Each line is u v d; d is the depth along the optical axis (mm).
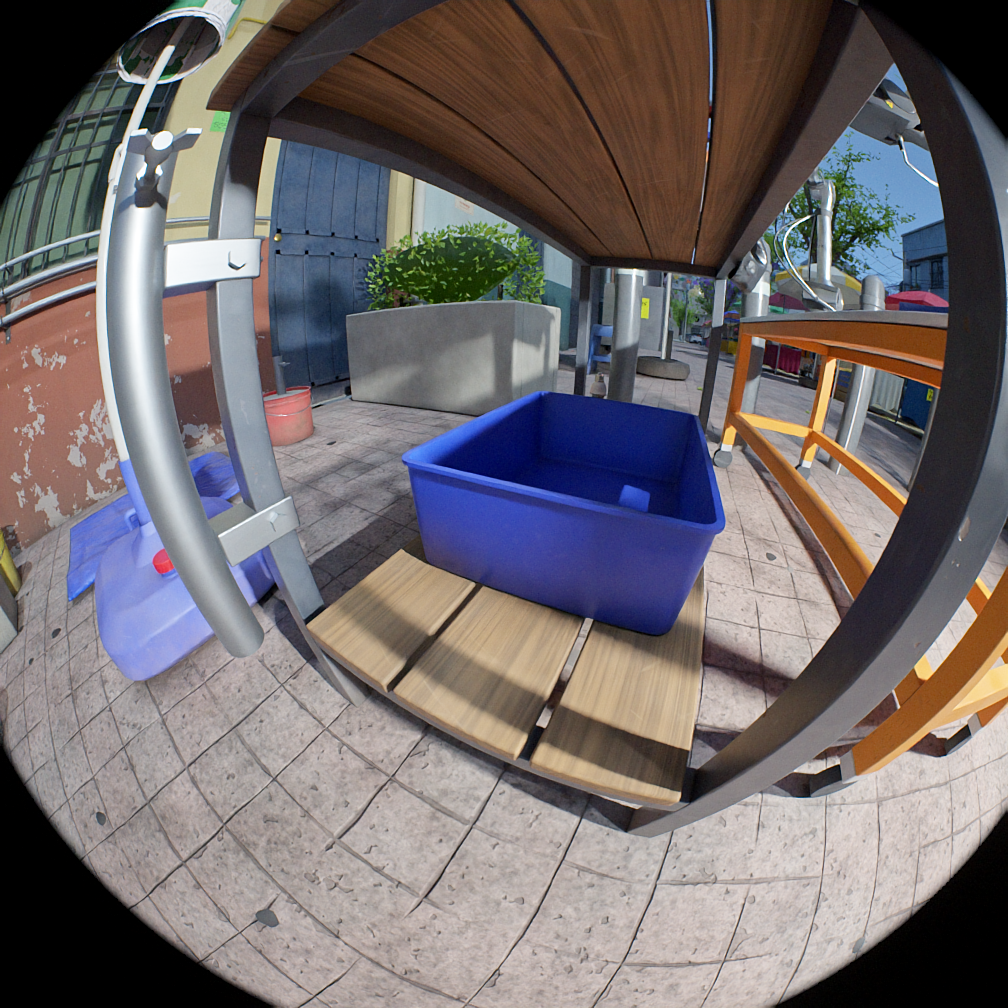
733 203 307
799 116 85
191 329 929
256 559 449
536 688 216
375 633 250
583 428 560
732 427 1016
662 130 188
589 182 343
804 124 85
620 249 707
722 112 132
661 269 762
